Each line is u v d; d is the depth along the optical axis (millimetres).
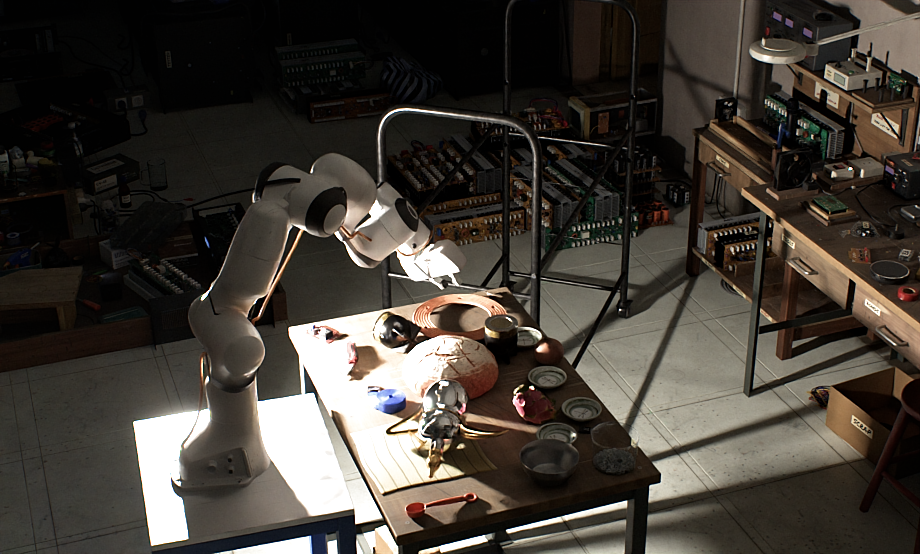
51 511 4451
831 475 4576
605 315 5517
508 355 3573
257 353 2932
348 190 3058
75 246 5889
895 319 4033
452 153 6391
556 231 5968
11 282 5305
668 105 6720
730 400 4974
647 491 3207
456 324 3773
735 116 5524
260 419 3331
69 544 4306
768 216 4710
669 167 6777
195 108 7537
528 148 6406
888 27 5008
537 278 4117
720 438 4768
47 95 7592
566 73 7817
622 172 6290
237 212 6021
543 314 5529
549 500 3091
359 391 3486
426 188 6116
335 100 7304
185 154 6984
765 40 4661
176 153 6996
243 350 2912
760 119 5612
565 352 5274
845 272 4160
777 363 5189
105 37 8618
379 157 4118
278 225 2925
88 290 5664
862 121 5211
